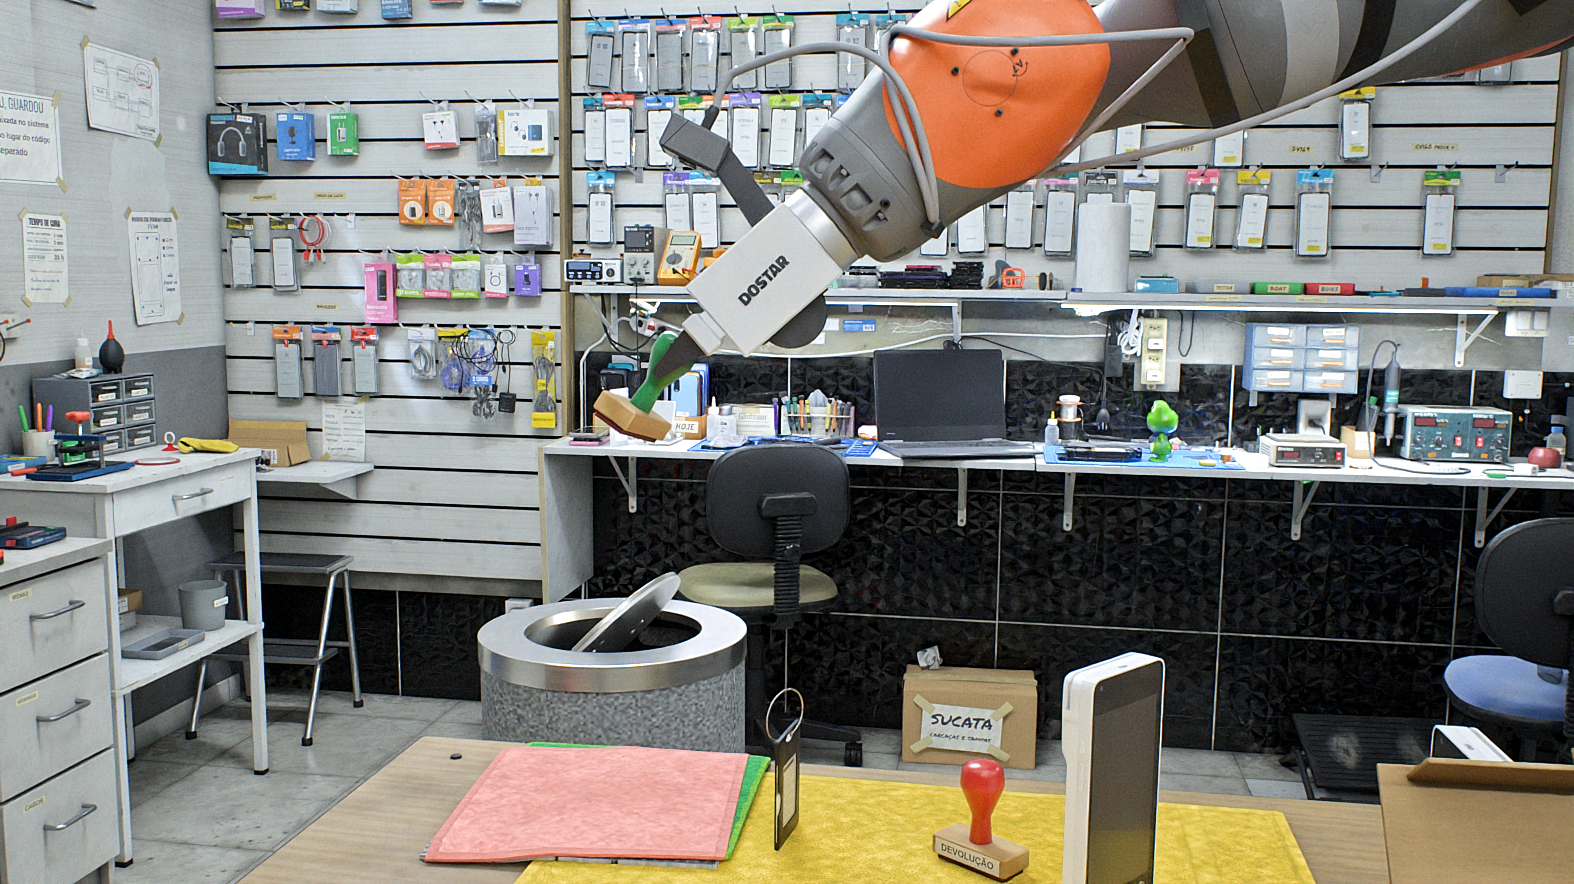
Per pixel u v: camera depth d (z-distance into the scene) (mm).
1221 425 3613
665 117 3740
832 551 3843
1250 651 3675
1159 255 3575
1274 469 3227
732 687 1864
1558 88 3360
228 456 3260
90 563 2714
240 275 3949
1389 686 3622
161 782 3428
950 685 3631
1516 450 3492
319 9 3772
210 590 3347
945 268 3676
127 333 3562
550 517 3580
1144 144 3547
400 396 3951
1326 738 3485
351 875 915
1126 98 867
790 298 870
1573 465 3257
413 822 1003
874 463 3365
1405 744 3459
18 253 3160
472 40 3762
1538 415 3474
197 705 3765
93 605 2727
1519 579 2686
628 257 3490
